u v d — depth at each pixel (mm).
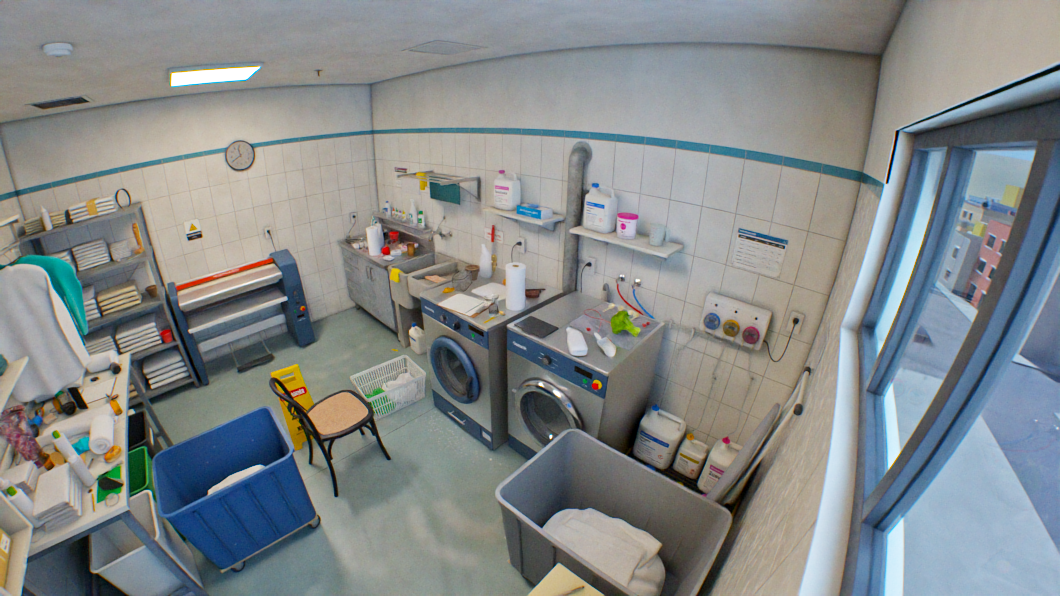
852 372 786
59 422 1312
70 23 683
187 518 1291
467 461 2607
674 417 2365
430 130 3454
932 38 438
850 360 834
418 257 3791
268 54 1815
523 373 2324
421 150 3640
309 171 3768
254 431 1935
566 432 1870
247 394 3039
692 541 1551
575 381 2038
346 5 1219
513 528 1539
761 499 1214
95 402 1517
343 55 2190
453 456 2643
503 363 2460
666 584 1631
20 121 1608
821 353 1244
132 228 2466
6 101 1132
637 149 2205
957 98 319
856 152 1421
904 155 752
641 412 2576
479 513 2215
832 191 1555
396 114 3759
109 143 2207
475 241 3488
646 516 1708
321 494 2220
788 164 1663
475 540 2036
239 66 1886
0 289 1087
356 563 1817
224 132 2967
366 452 2607
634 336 2189
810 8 954
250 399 2984
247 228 3434
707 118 1866
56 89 1263
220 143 2973
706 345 2285
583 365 1965
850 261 1214
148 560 1192
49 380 1339
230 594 1484
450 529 2095
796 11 1014
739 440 2286
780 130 1635
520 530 1494
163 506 1273
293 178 3658
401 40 1937
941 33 387
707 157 1941
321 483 2301
